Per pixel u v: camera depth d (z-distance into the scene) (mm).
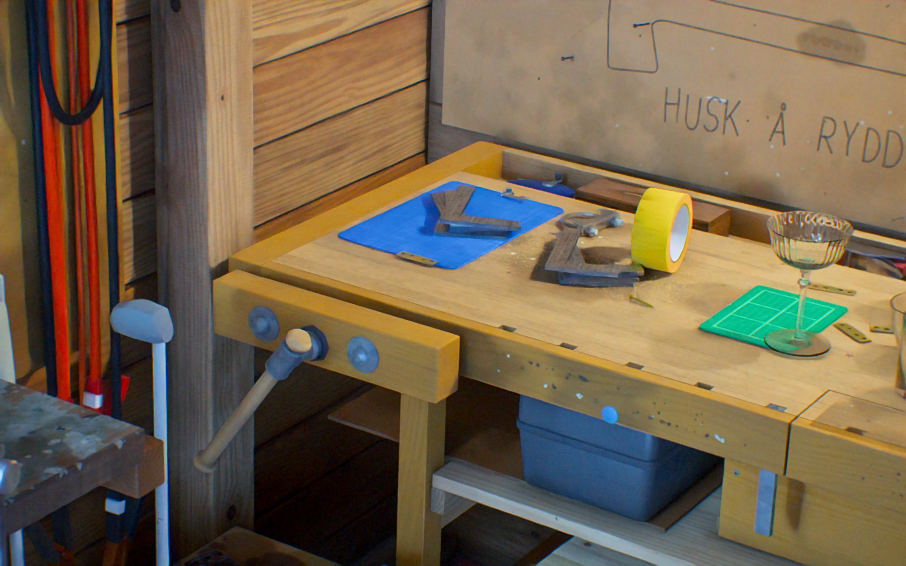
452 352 2605
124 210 2830
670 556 2610
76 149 2541
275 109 3067
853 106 2985
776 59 3030
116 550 2737
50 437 1970
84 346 2644
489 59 3310
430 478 2791
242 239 2908
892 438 2387
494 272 2811
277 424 3273
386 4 3247
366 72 3246
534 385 2608
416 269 2812
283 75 3063
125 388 2703
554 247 2840
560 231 2914
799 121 3040
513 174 3289
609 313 2694
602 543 2664
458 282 2774
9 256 2499
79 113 2492
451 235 2918
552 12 3217
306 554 2871
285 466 3322
